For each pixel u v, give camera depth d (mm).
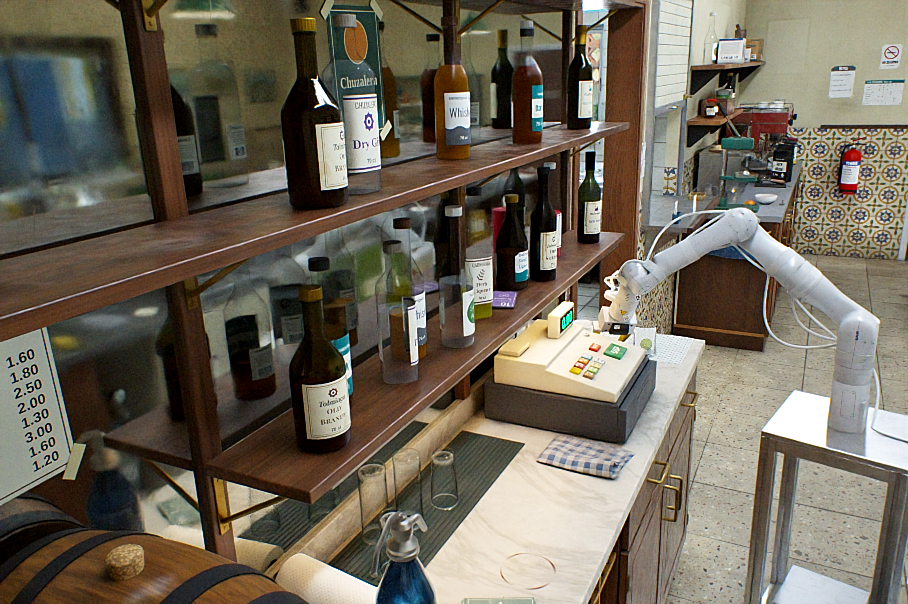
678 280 4900
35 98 843
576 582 1376
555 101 2411
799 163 6716
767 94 6905
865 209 6813
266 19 1164
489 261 1694
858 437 2003
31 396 876
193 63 1042
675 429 2267
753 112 5947
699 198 4405
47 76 853
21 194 841
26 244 852
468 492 1669
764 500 2103
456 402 1967
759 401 4097
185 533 1126
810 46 6645
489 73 1930
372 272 1521
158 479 1066
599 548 1470
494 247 2086
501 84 2007
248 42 1134
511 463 1793
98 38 906
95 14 899
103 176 932
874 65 6472
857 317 1950
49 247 877
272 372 1269
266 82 1178
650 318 4323
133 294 732
